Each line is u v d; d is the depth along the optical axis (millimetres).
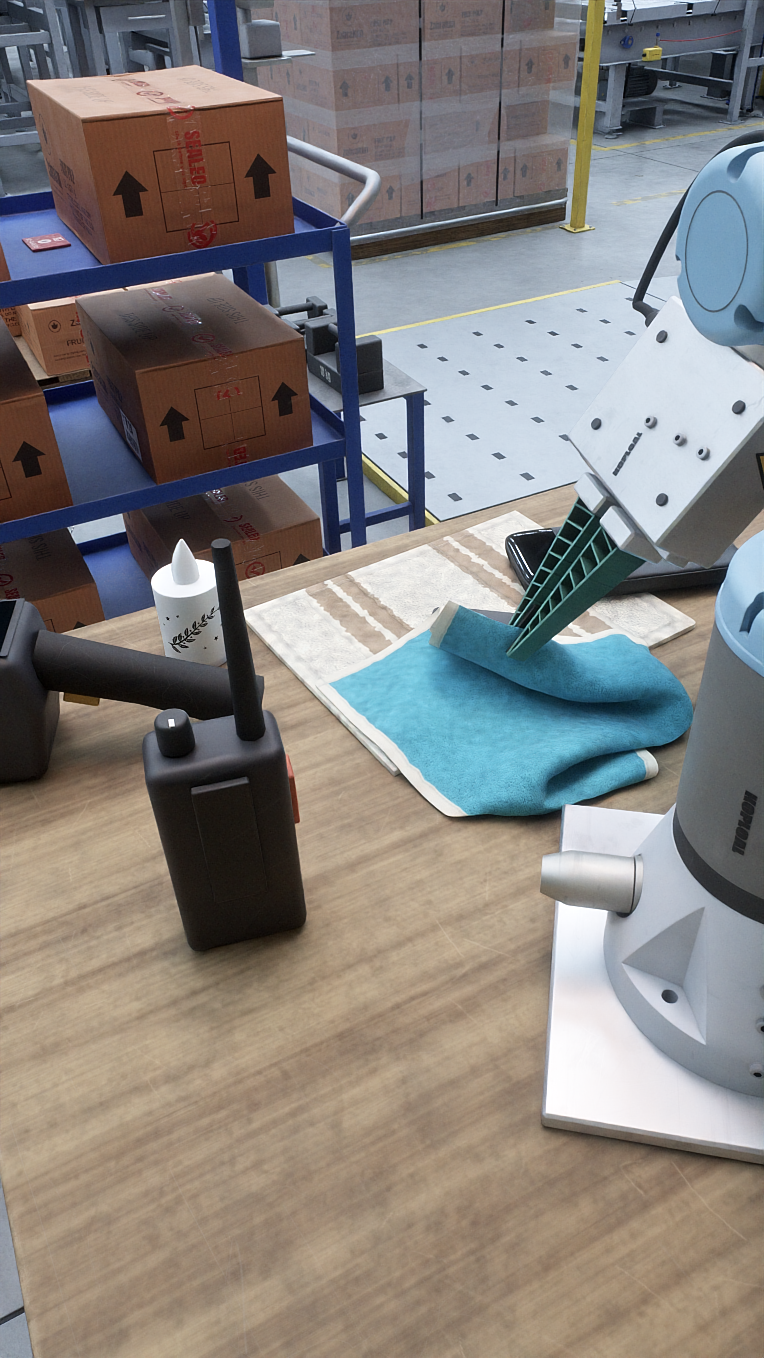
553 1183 377
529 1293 348
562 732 547
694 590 689
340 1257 360
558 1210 370
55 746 584
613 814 511
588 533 522
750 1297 345
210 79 1528
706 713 344
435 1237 364
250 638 663
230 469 1609
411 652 623
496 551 731
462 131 4208
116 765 569
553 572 534
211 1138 395
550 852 506
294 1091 410
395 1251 360
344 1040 427
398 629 658
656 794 536
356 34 3805
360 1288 351
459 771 540
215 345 1591
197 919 447
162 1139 396
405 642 633
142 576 2041
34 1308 351
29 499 1524
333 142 4018
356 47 3831
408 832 520
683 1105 389
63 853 517
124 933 476
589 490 517
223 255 1416
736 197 311
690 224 338
